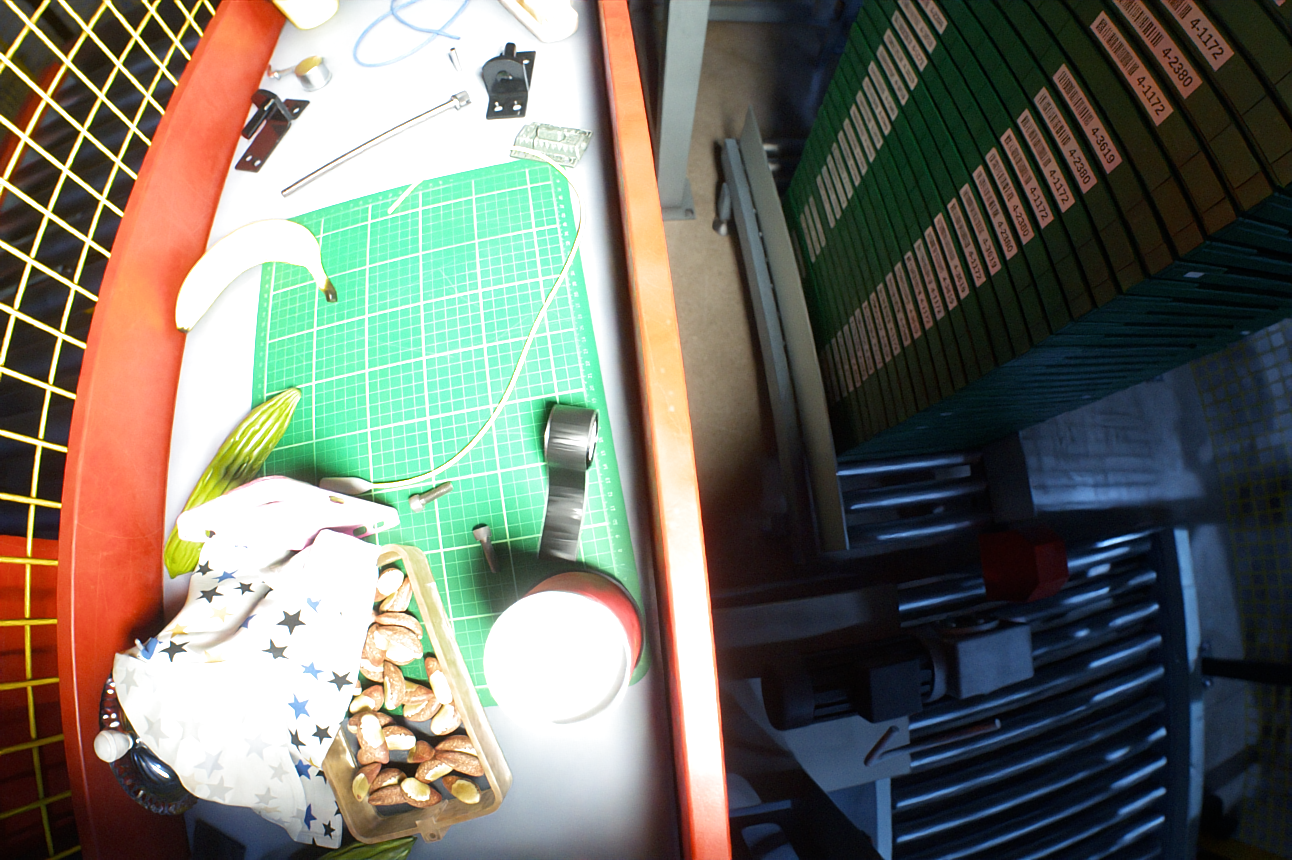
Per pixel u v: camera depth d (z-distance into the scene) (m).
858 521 1.284
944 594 1.138
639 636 0.300
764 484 1.306
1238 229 0.213
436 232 0.412
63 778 0.283
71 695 0.239
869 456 1.006
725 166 1.297
